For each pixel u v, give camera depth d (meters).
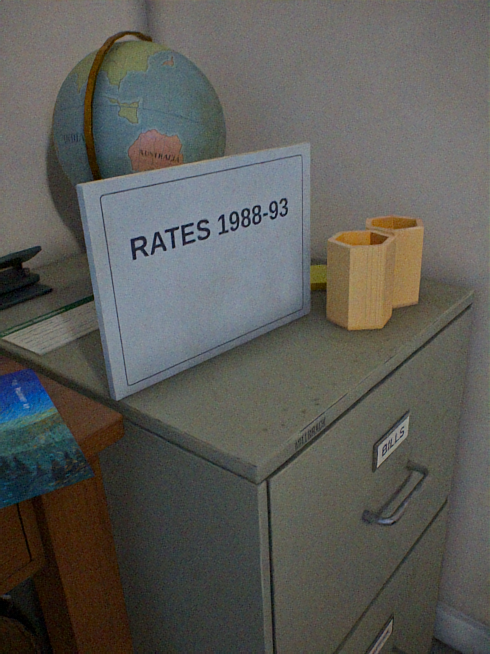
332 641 0.679
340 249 0.664
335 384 0.579
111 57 0.766
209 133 0.804
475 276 0.827
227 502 0.511
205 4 0.958
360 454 0.616
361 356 0.630
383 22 0.787
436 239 0.845
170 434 0.532
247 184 0.609
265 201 0.634
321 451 0.544
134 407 0.560
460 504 0.978
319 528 0.580
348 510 0.626
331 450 0.560
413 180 0.836
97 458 0.524
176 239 0.565
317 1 0.835
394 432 0.667
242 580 0.539
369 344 0.655
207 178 0.571
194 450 0.516
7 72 0.880
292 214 0.670
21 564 0.509
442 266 0.853
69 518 0.515
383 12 0.782
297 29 0.870
